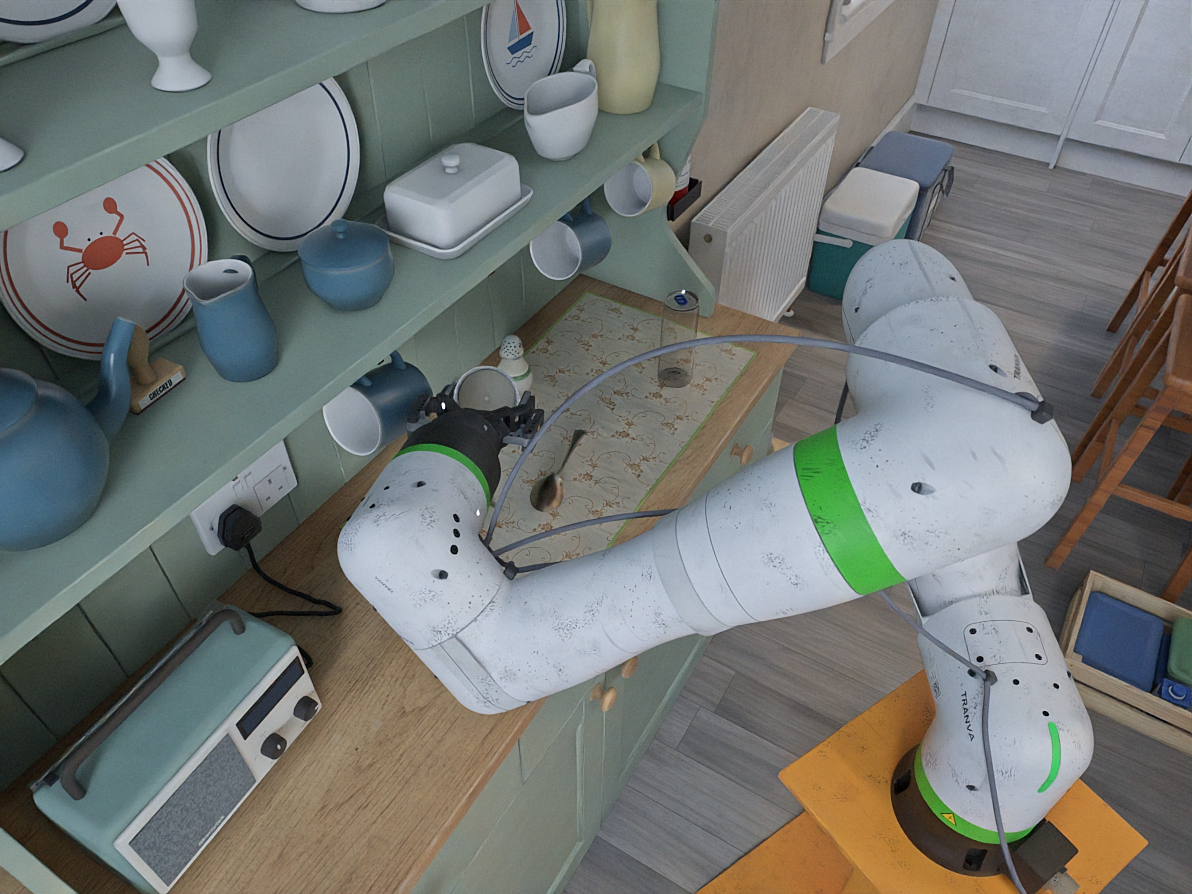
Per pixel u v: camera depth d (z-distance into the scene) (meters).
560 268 1.243
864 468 0.584
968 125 4.062
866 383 0.647
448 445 0.796
